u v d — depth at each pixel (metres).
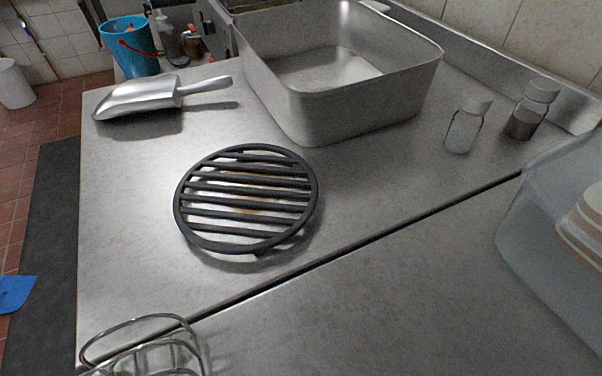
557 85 0.412
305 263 0.339
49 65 2.376
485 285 0.317
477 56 0.574
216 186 0.395
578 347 0.276
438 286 0.317
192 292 0.319
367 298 0.310
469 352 0.275
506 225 0.366
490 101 0.389
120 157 0.465
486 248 0.345
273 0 0.902
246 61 0.550
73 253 1.396
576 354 0.272
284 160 0.426
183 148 0.475
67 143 1.934
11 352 1.122
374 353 0.277
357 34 0.649
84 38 2.390
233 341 0.286
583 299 0.305
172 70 1.180
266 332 0.291
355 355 0.276
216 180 0.426
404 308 0.303
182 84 0.607
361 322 0.295
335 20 0.667
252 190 0.389
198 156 0.462
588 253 0.314
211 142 0.483
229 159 0.456
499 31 0.549
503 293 0.311
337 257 0.355
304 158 0.453
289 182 0.397
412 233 0.361
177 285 0.325
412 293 0.313
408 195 0.401
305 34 0.664
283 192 0.385
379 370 0.268
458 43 0.601
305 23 0.650
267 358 0.276
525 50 0.520
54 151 1.885
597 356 0.271
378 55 0.609
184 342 0.237
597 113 0.437
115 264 0.343
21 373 1.075
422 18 0.660
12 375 1.072
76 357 0.281
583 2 0.431
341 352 0.278
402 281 0.322
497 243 0.349
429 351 0.277
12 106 2.207
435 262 0.335
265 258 0.344
